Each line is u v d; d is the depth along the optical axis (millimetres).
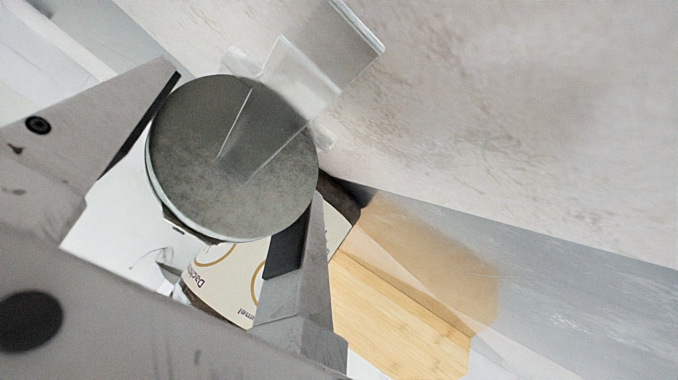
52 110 64
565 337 228
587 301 154
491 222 143
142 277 2532
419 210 185
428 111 103
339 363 96
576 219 105
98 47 341
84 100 69
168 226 2567
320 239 115
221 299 207
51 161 60
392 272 468
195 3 133
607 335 176
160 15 166
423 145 123
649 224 88
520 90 76
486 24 67
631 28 53
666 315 123
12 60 1440
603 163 79
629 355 183
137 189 2389
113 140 71
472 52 75
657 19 50
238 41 140
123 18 207
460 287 290
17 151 57
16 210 52
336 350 97
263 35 123
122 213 2369
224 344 52
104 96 73
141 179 2390
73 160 63
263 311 103
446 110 98
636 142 70
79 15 271
